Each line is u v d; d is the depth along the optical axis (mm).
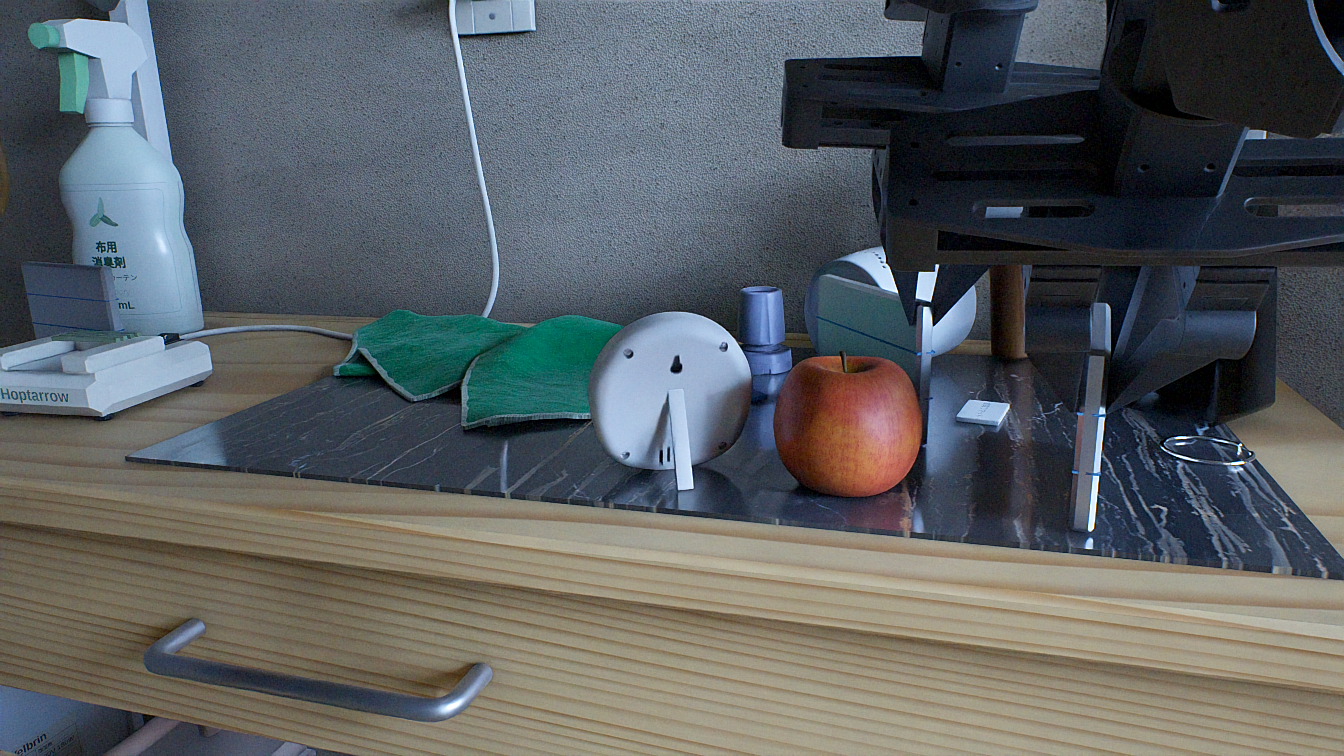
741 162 735
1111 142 258
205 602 457
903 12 447
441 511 399
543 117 773
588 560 362
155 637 474
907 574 331
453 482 425
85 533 470
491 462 450
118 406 548
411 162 820
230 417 535
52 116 923
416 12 783
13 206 968
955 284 422
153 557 460
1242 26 191
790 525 374
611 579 361
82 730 897
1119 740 339
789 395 391
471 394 533
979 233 260
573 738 412
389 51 799
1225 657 300
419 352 625
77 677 500
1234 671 301
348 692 398
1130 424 482
